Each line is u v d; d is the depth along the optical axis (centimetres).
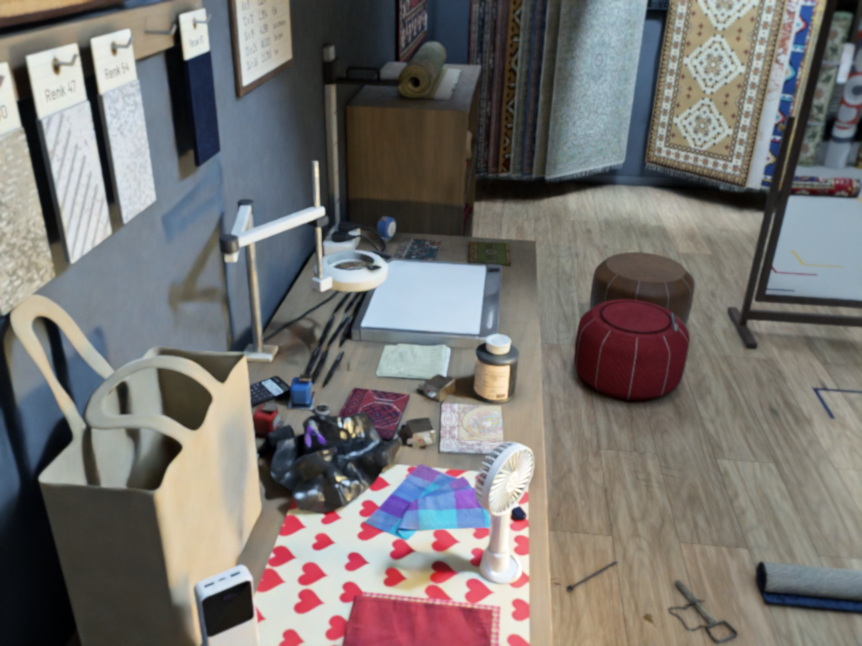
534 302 202.3
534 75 510.2
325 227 262.9
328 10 246.1
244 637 99.8
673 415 317.8
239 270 178.7
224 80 161.2
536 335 186.2
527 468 114.5
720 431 308.4
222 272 167.8
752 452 296.4
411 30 427.2
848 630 222.0
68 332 104.0
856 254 362.6
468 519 127.9
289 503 131.2
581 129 540.2
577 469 285.2
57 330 106.0
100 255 116.0
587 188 588.2
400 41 391.4
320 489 127.9
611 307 336.3
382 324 183.4
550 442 299.7
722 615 226.0
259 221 190.9
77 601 97.3
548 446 297.4
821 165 346.2
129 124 112.8
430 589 114.7
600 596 231.6
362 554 120.7
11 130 86.7
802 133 340.1
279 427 150.0
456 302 194.7
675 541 252.8
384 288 201.3
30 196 90.4
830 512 266.8
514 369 157.6
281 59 195.6
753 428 310.6
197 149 138.6
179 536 95.0
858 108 333.7
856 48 323.2
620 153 573.8
